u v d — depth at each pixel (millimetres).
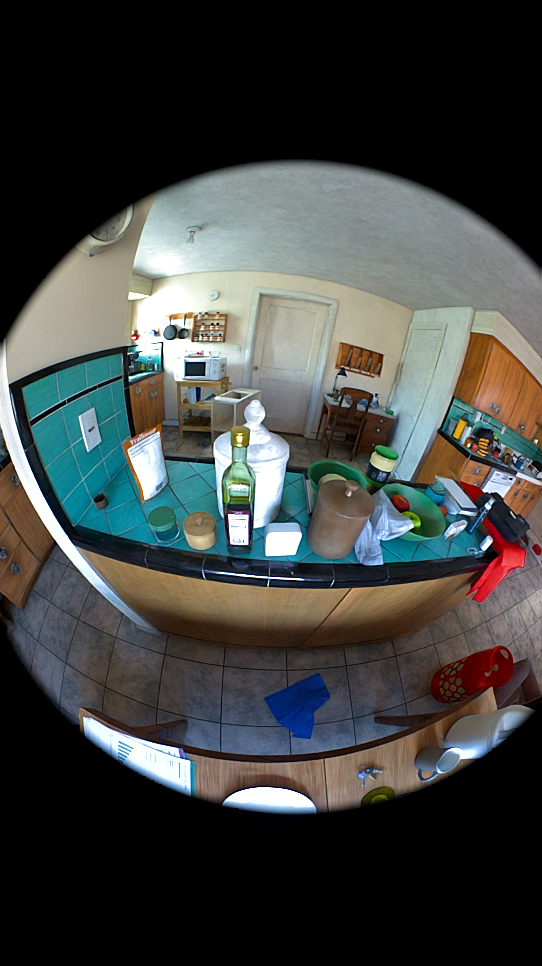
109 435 521
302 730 610
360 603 593
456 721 227
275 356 2631
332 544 465
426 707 671
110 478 557
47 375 207
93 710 147
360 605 605
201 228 678
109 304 310
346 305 2126
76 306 198
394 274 1235
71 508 372
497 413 1527
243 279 1843
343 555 496
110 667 598
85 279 167
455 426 1827
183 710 579
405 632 1041
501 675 480
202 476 672
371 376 2740
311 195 381
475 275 628
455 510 720
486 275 546
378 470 676
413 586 561
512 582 1475
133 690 558
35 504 282
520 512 2214
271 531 435
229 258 1354
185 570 413
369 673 909
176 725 416
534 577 1510
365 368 2613
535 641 818
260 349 2544
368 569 483
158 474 537
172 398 2760
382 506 554
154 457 517
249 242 1019
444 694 652
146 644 812
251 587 485
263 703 723
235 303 2049
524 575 1549
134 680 609
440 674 792
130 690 549
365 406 2680
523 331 872
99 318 303
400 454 2618
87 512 437
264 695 762
